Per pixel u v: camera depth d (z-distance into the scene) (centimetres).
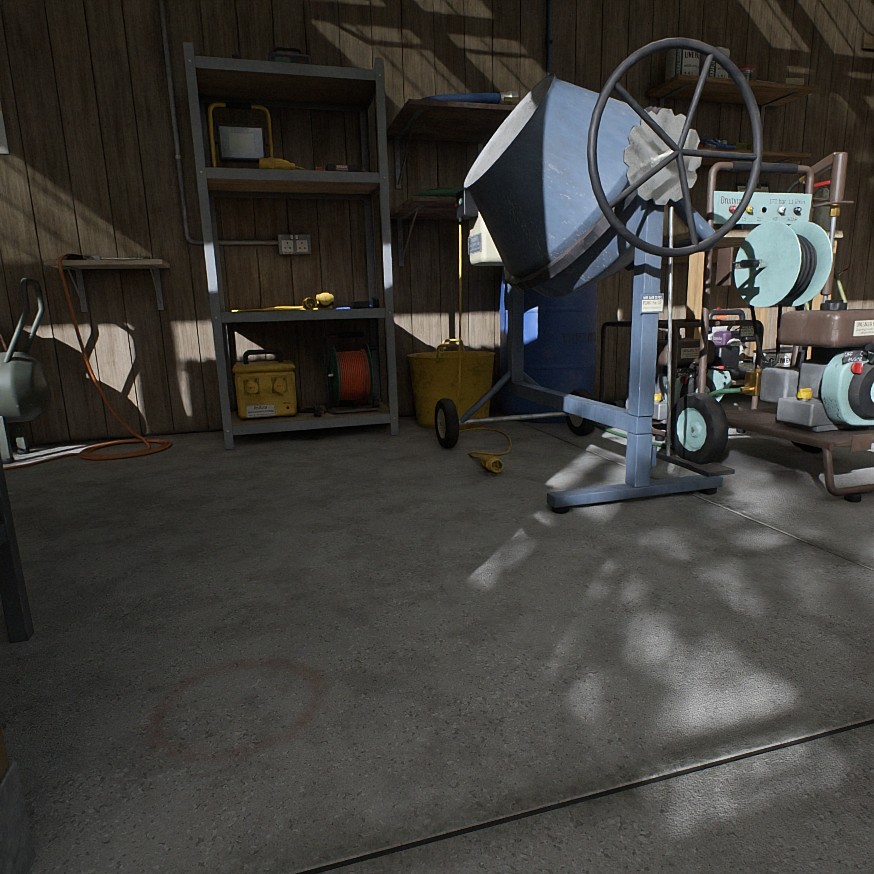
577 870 60.6
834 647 97.8
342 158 281.5
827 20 335.9
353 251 291.2
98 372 271.6
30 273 256.9
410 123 260.8
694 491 179.7
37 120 246.8
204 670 96.4
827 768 72.8
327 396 278.0
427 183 294.3
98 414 274.8
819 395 179.1
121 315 269.5
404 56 280.0
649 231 153.7
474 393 276.7
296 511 171.9
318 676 94.0
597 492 165.2
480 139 291.1
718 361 248.0
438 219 298.6
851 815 66.1
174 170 263.7
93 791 72.5
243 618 112.5
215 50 259.1
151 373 277.5
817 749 75.9
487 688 89.9
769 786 70.4
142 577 131.4
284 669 96.1
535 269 185.0
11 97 243.1
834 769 72.6
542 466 212.2
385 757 76.6
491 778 72.7
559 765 74.5
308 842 64.7
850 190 362.7
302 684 92.1
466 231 304.2
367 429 286.6
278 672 95.3
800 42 334.2
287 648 102.1
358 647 101.8
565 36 298.4
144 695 90.5
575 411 196.6
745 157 147.8
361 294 296.3
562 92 168.9
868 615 107.3
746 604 112.4
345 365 268.8
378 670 95.1
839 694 86.2
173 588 125.7
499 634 104.5
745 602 113.1
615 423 174.6
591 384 291.3
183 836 65.9
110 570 135.5
